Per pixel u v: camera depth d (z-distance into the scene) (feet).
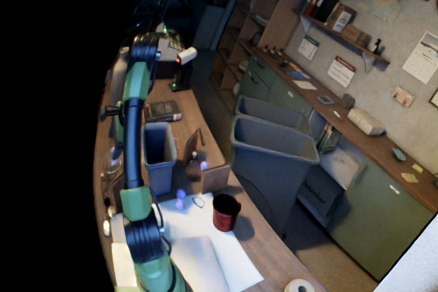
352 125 6.162
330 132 6.315
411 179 5.575
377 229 5.791
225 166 2.118
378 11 6.478
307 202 6.719
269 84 6.424
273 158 3.647
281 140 4.353
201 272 1.318
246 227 2.081
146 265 0.520
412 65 6.417
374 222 5.787
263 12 7.335
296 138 4.505
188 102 2.610
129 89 0.407
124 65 0.919
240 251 1.828
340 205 6.056
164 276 0.637
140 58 0.428
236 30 7.873
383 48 6.623
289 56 7.857
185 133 2.221
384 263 5.893
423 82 6.395
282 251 2.183
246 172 3.500
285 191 4.179
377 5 6.457
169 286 0.687
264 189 3.885
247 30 7.279
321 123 6.649
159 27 1.988
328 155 6.721
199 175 2.035
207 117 6.683
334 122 5.674
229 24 7.519
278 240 2.253
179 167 1.852
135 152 0.506
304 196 6.803
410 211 5.428
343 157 7.144
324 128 6.385
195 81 7.433
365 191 5.735
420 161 6.769
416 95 6.527
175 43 2.421
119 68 0.817
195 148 2.141
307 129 4.813
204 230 1.665
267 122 4.051
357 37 6.138
